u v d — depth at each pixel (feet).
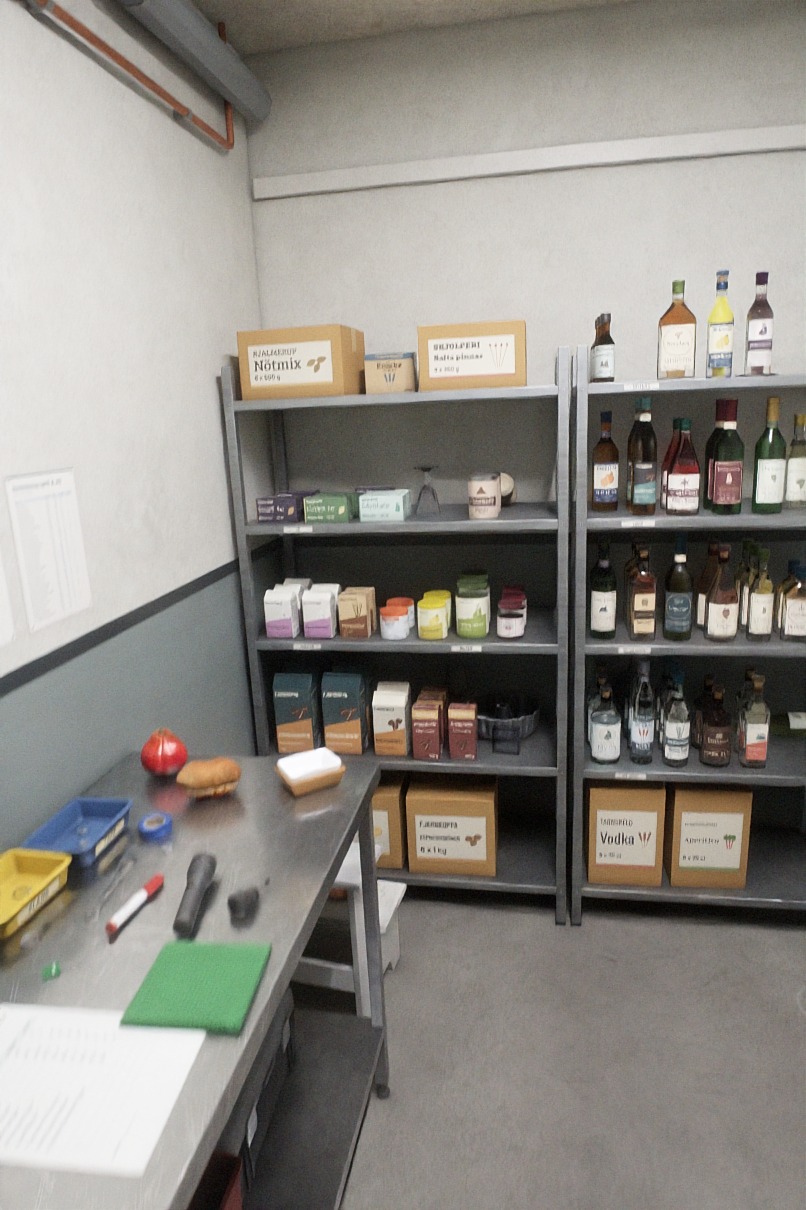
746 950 7.550
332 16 7.211
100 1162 2.560
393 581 9.031
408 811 8.180
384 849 8.408
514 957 7.633
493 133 7.665
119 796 5.149
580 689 7.400
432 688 8.456
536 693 9.055
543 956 7.626
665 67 7.250
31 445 4.735
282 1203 4.582
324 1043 5.786
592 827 7.859
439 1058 6.464
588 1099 5.999
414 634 7.892
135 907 3.900
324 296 8.365
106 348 5.543
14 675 4.585
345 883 6.266
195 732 6.967
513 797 9.441
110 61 5.540
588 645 7.283
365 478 8.786
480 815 8.066
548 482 8.427
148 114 6.089
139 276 5.985
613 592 7.304
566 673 7.385
